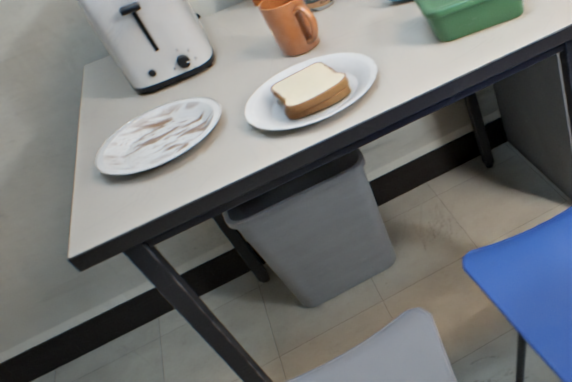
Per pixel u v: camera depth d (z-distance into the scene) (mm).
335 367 946
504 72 1038
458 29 1023
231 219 1442
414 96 928
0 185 1423
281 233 1486
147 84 1134
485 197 1873
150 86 1137
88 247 823
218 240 1764
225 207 933
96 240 831
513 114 1871
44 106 1377
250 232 1445
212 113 996
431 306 1598
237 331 1688
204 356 1646
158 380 1619
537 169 1917
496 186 1901
